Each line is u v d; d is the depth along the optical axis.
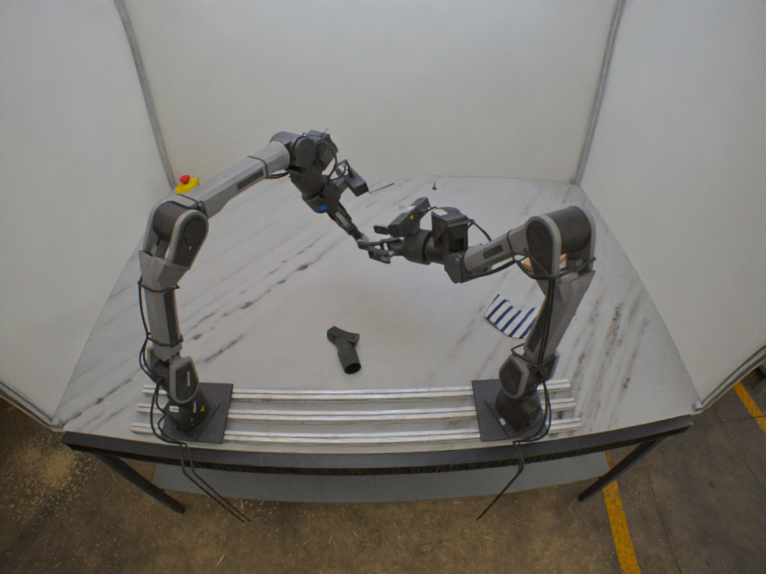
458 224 0.755
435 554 1.209
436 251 0.822
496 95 1.217
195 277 1.073
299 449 0.744
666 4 0.793
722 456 1.359
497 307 0.972
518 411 0.708
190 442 0.740
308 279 1.067
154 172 1.265
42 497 1.245
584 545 1.182
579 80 1.156
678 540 1.149
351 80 1.179
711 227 0.748
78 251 0.873
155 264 0.544
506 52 1.106
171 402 0.688
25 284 0.687
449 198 1.340
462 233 0.780
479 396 0.798
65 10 0.756
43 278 0.742
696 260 0.811
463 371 0.871
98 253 0.964
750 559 1.109
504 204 1.323
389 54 1.120
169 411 0.675
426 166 1.414
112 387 0.816
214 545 1.199
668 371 0.848
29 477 1.295
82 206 0.880
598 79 1.145
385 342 0.927
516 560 1.173
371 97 1.224
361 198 1.334
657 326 0.950
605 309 0.995
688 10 0.736
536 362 0.623
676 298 0.900
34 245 0.712
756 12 0.613
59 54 0.743
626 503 1.274
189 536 1.211
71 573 1.082
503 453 0.739
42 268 0.738
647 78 0.908
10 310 0.647
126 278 1.072
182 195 0.577
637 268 1.091
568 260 0.536
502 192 1.376
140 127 1.136
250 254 1.139
